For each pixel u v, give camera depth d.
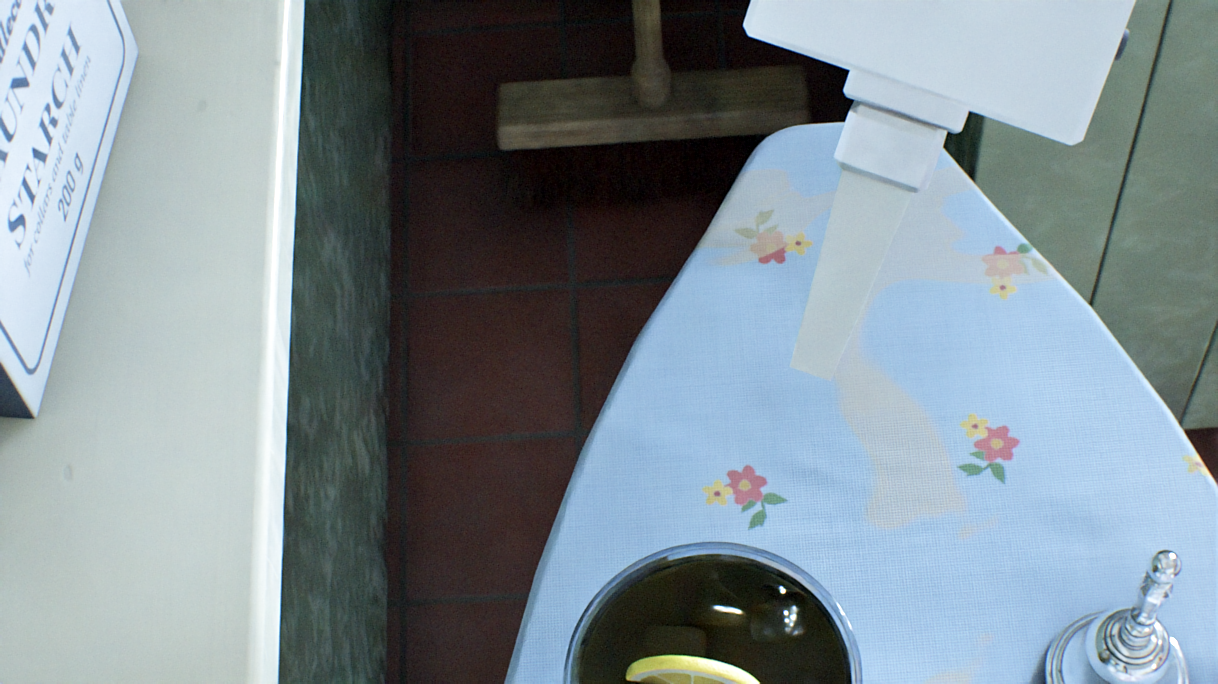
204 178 0.482
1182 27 1.270
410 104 2.066
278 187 0.481
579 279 1.954
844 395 0.907
